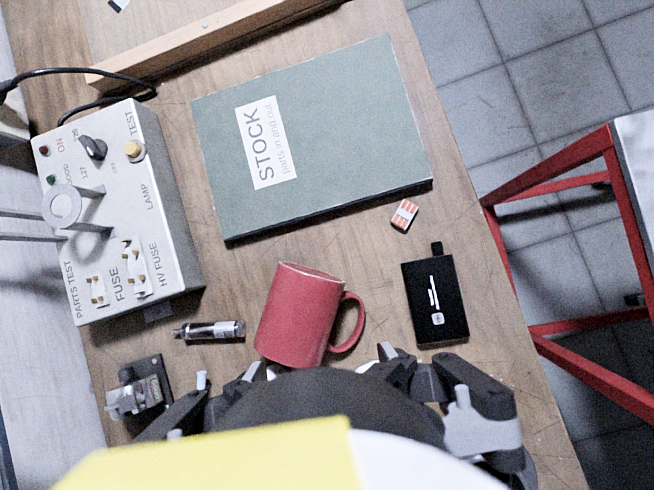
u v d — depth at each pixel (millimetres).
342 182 456
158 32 514
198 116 490
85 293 453
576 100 1295
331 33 492
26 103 550
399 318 453
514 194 899
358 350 457
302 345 391
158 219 447
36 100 548
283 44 500
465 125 1342
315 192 460
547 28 1327
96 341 507
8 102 479
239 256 487
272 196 468
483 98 1340
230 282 486
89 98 536
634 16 1289
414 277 439
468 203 452
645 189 465
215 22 470
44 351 460
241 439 51
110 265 451
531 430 424
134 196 454
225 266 489
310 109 469
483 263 444
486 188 1316
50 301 491
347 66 466
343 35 489
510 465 124
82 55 542
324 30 493
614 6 1300
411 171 446
